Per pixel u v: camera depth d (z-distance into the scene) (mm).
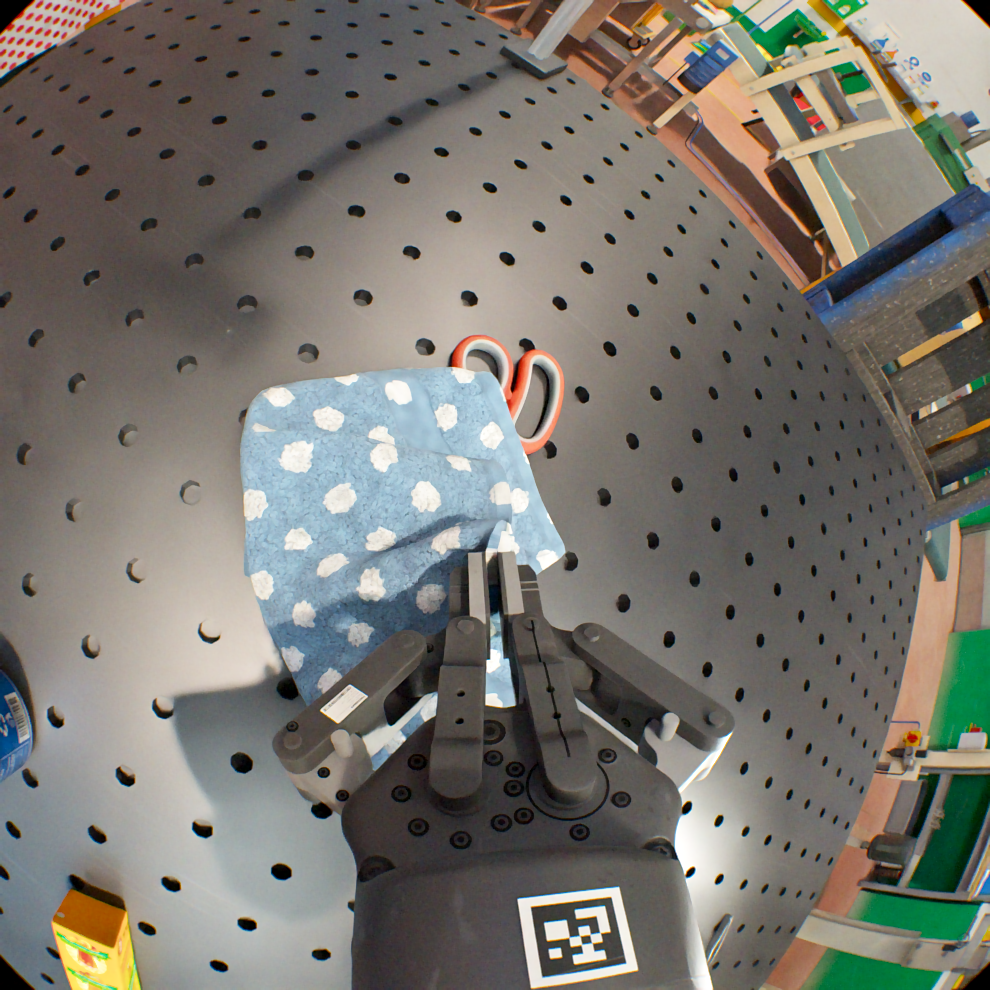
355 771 120
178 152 253
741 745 366
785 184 2554
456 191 342
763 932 353
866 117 1696
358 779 118
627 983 51
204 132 263
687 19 1327
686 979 54
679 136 2058
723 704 363
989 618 2401
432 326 313
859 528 505
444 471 256
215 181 264
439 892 69
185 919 176
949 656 2510
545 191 381
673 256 434
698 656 358
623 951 57
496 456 297
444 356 313
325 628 230
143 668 208
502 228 353
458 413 286
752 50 1525
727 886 339
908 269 726
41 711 173
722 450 407
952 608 2729
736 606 384
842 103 1273
